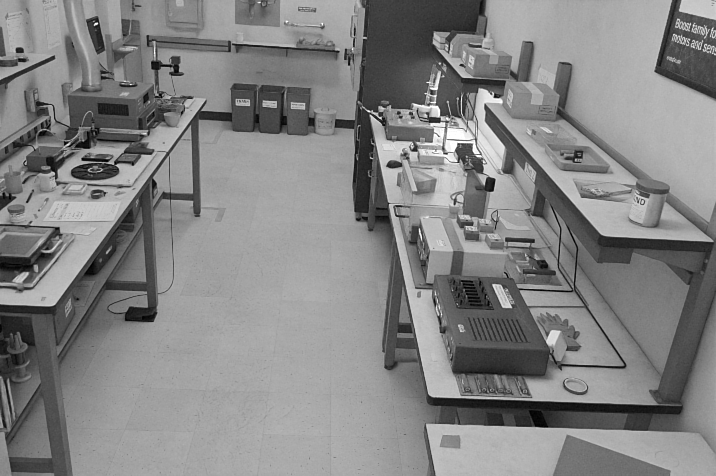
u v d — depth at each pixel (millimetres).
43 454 2852
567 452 1702
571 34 3050
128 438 2976
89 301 3610
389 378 3516
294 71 7608
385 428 3158
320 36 7462
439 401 1938
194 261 4556
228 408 3207
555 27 3268
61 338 3273
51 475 2750
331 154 6939
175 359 3532
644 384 2065
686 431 1968
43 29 3880
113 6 4841
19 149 3627
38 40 3820
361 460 2956
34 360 3108
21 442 2906
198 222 5145
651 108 2274
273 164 6517
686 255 1811
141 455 2888
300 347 3716
